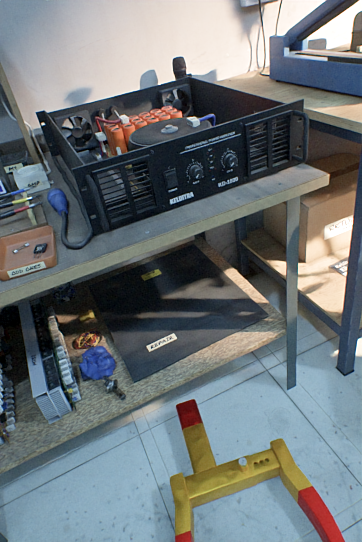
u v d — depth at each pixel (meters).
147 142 0.860
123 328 1.282
